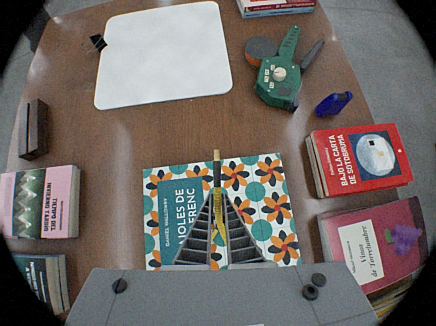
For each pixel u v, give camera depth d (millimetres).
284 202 365
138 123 441
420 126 1369
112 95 461
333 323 60
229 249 121
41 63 512
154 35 515
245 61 481
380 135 376
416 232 319
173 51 495
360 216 334
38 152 405
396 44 1624
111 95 461
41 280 293
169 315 66
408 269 300
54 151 427
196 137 428
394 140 372
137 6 563
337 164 361
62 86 481
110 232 373
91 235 371
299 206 380
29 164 419
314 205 380
